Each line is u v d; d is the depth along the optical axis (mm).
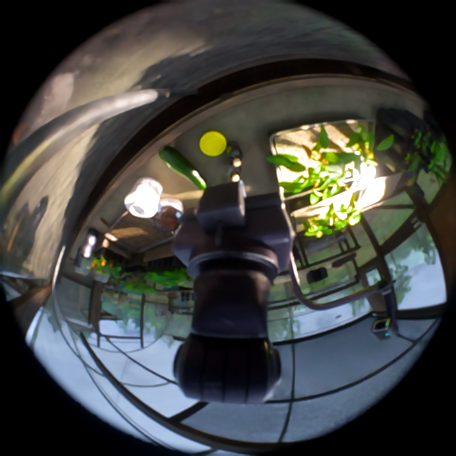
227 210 83
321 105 223
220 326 56
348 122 201
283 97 225
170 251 705
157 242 639
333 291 1972
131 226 528
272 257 83
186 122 248
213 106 225
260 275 77
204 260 81
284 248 89
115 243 654
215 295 64
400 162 184
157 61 380
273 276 94
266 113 266
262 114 269
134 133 682
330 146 286
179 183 436
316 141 280
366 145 205
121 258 694
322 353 749
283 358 1020
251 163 397
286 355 1021
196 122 251
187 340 55
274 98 230
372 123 176
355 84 113
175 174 407
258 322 57
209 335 56
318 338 1221
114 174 1095
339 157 240
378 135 222
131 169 322
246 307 59
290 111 254
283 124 288
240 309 59
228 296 63
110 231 549
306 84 164
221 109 231
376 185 393
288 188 359
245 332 55
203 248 82
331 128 240
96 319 1088
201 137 313
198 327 57
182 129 261
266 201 111
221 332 56
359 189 421
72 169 840
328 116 246
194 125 257
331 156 232
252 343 52
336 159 233
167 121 812
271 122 286
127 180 389
